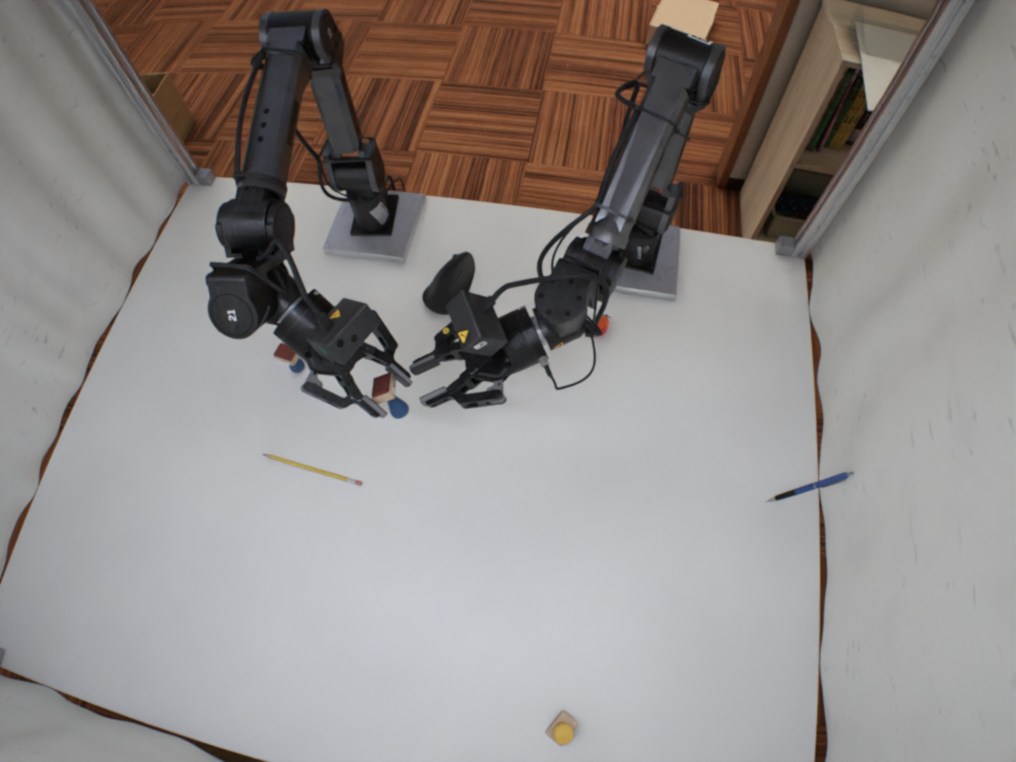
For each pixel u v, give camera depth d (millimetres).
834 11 1299
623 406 899
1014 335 469
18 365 788
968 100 558
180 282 1007
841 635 698
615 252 685
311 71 655
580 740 699
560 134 2186
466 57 2405
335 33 674
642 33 2488
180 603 769
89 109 828
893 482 652
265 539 811
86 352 930
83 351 923
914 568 581
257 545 807
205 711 708
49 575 780
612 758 689
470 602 775
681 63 605
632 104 626
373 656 744
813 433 877
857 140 782
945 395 568
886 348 719
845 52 1220
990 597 449
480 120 2223
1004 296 492
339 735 700
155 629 752
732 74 2365
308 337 596
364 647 749
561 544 809
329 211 1073
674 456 863
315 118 2246
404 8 2588
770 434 877
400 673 735
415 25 2521
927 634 527
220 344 950
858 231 826
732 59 2414
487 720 710
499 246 1033
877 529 673
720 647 746
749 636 751
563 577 789
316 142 2183
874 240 769
